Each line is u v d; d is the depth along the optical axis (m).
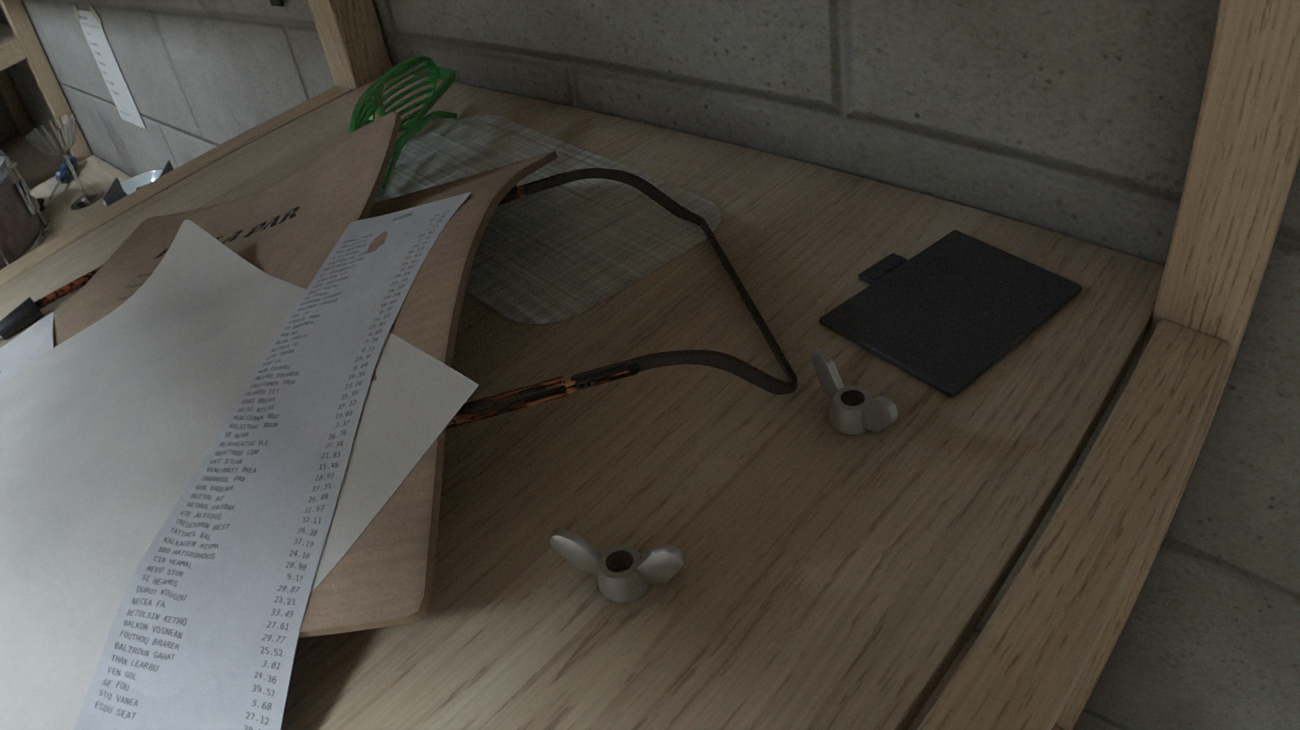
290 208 0.452
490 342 0.374
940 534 0.265
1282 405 0.350
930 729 0.217
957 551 0.259
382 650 0.258
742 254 0.400
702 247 0.409
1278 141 0.259
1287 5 0.232
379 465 0.267
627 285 0.392
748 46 0.445
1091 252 0.368
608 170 0.398
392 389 0.284
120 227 0.536
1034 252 0.373
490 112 0.577
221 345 0.356
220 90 0.985
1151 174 0.338
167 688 0.232
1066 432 0.289
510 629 0.259
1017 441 0.290
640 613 0.258
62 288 0.466
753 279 0.384
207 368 0.342
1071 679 0.221
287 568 0.254
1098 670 0.477
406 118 0.569
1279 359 0.340
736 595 0.259
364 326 0.314
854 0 0.387
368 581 0.243
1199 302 0.314
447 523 0.296
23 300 0.480
